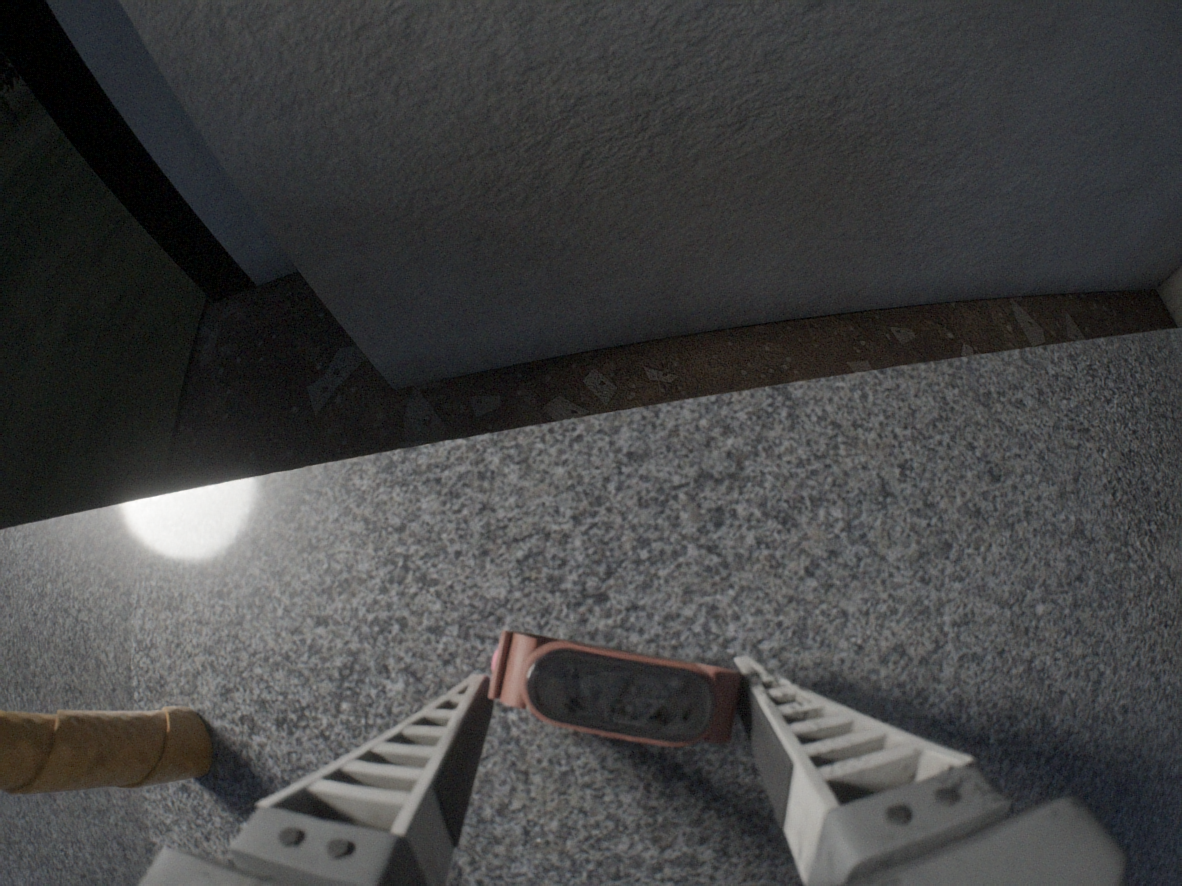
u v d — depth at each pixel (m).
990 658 0.135
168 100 0.671
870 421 0.174
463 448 0.175
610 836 0.123
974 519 0.156
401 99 0.499
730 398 0.179
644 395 1.098
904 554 0.153
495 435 0.177
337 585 0.156
